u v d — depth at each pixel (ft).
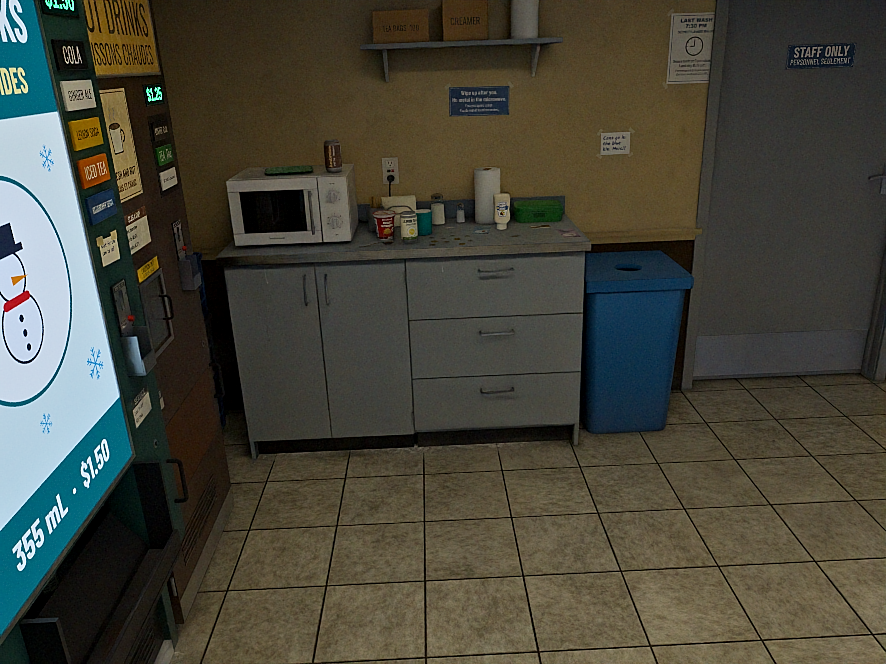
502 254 9.191
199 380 7.755
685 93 10.220
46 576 4.092
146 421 5.638
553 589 7.534
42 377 4.164
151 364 5.453
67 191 4.549
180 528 6.274
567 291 9.395
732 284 11.536
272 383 9.725
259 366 9.630
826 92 10.525
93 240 4.877
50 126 4.376
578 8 9.779
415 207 10.160
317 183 9.119
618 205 10.761
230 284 9.213
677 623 7.028
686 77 10.141
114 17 5.992
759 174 10.921
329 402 9.854
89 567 5.008
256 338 9.487
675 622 7.041
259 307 9.336
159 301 6.849
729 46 10.256
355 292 9.306
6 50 3.945
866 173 10.969
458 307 9.425
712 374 12.090
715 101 10.234
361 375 9.726
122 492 5.426
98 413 4.837
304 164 10.398
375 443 10.356
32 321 4.085
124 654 4.558
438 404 9.919
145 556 5.536
